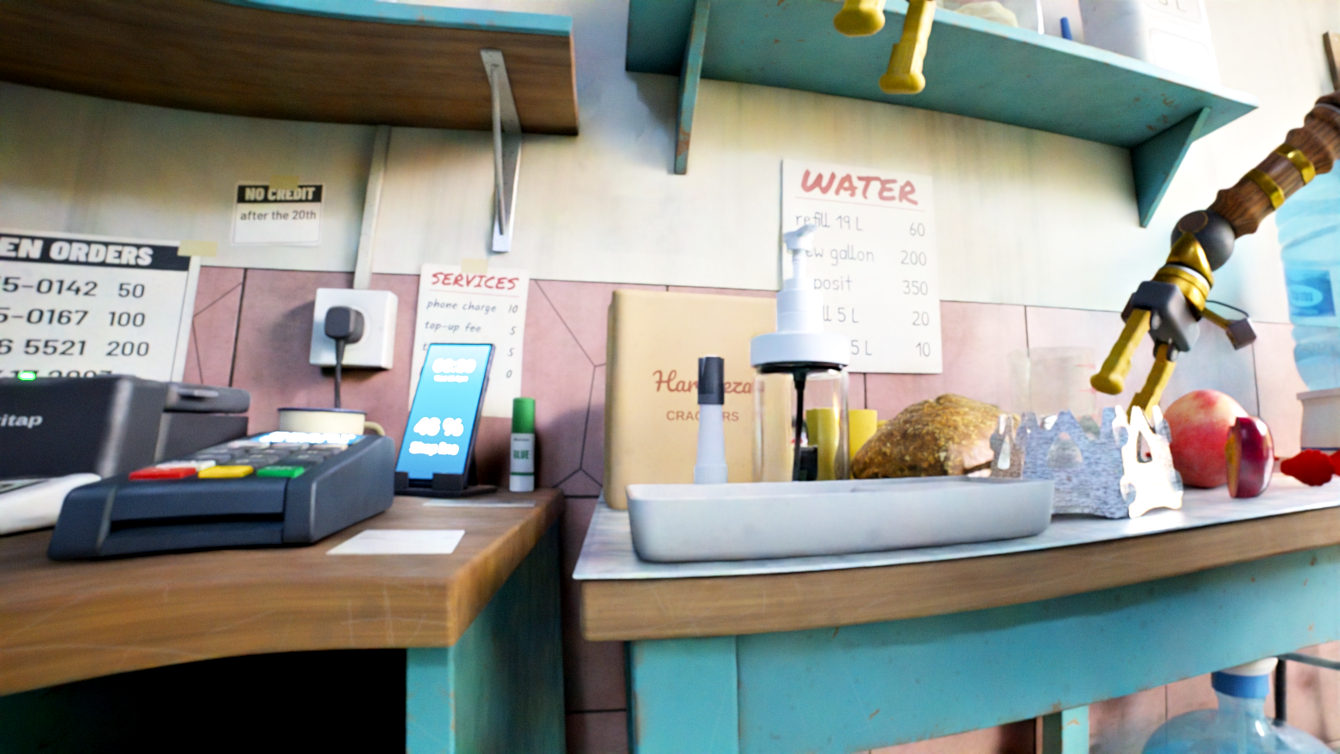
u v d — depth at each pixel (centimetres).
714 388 42.1
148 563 21.9
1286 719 87.9
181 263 62.4
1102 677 33.0
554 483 71.5
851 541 28.6
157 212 62.7
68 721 37.2
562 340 74.2
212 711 47.6
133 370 59.8
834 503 28.5
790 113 87.0
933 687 30.2
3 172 60.1
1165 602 34.9
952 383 87.7
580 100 78.9
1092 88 85.4
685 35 73.9
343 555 24.1
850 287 85.1
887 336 85.5
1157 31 88.5
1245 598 36.8
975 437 53.1
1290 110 121.5
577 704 68.0
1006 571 29.0
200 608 18.9
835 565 26.6
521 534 38.3
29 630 17.9
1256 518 34.3
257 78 59.2
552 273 74.9
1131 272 100.1
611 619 23.9
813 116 88.0
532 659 44.1
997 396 89.4
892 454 55.4
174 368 60.8
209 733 47.5
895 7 70.3
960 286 90.3
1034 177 97.3
